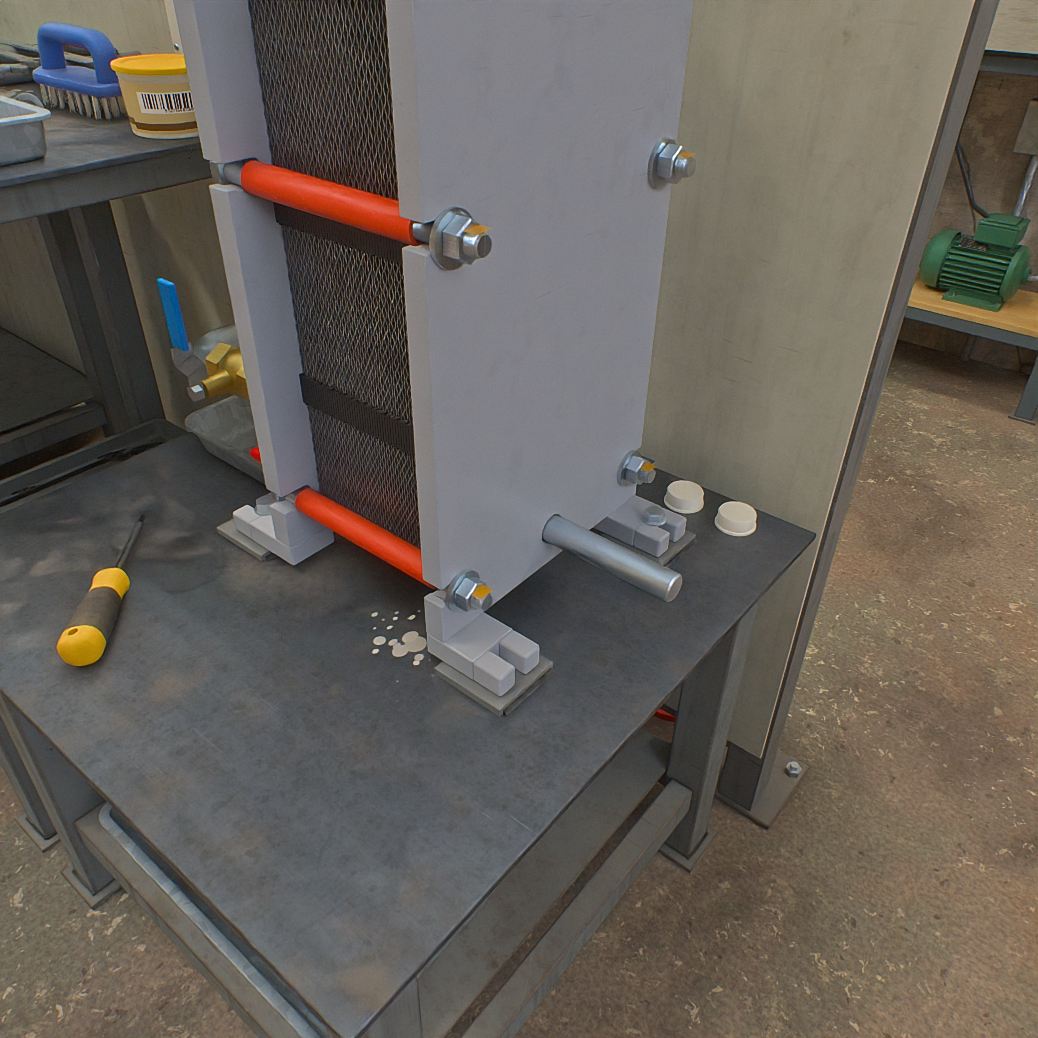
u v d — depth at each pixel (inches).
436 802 24.00
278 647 28.80
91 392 69.57
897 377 89.44
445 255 20.24
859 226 29.32
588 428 29.26
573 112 22.30
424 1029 32.68
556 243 23.87
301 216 24.65
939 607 60.67
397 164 19.39
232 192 24.09
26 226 71.22
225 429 39.43
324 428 29.15
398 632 29.45
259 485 36.57
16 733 36.23
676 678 27.90
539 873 37.83
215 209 24.69
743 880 43.73
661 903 42.67
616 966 40.18
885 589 62.15
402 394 25.57
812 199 29.91
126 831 39.04
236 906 21.53
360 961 20.46
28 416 66.30
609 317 27.55
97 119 38.42
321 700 26.95
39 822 44.22
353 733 25.91
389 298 24.13
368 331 25.26
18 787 43.09
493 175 20.88
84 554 32.67
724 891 43.24
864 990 39.54
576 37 21.30
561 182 23.01
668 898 42.89
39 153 32.51
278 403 28.20
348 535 28.97
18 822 45.70
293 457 29.62
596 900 36.99
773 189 30.61
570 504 30.36
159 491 36.11
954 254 82.66
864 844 45.51
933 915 42.46
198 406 66.20
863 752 50.34
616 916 42.10
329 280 25.45
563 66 21.34
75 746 25.44
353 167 22.61
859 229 29.37
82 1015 38.29
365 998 19.80
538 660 27.70
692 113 31.27
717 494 36.48
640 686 27.59
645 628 29.77
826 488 34.56
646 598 31.04
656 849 40.34
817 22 27.45
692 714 39.17
